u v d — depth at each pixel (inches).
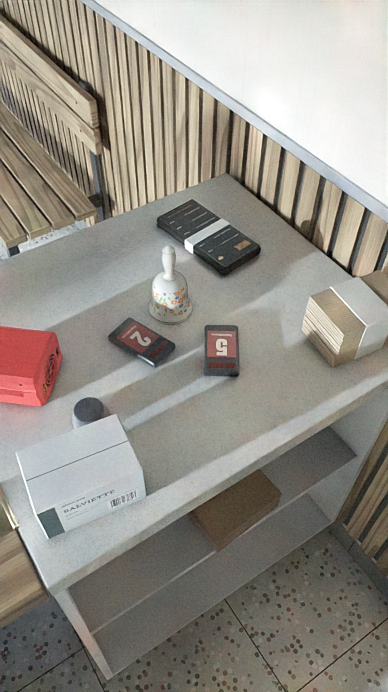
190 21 49.36
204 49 49.38
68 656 61.23
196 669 60.38
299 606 64.32
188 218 47.98
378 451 52.95
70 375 38.73
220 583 61.47
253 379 38.46
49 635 62.53
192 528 50.01
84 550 31.19
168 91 57.14
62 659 61.04
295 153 44.73
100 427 32.04
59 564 30.71
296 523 65.66
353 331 36.54
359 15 34.56
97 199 84.91
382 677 59.84
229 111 49.83
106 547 31.29
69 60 75.63
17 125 95.66
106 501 31.24
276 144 46.25
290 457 54.37
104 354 39.87
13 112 110.57
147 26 55.66
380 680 59.67
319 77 39.48
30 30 82.90
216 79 49.78
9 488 33.52
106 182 83.39
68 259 46.12
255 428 36.03
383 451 53.03
